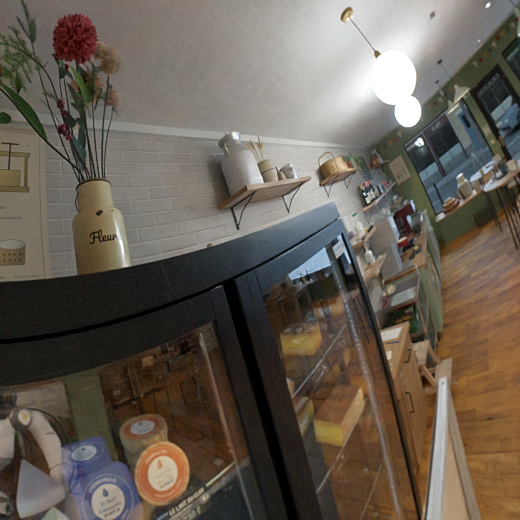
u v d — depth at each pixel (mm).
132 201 1264
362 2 1230
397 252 2319
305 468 232
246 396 289
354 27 1401
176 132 1676
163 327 302
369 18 1366
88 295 279
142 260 1119
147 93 1348
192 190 1521
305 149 2776
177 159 1590
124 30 1000
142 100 1381
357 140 4041
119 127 1438
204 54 1244
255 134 2196
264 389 310
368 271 1842
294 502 189
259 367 330
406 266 2088
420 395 864
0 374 174
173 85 1360
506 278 1208
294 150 2587
